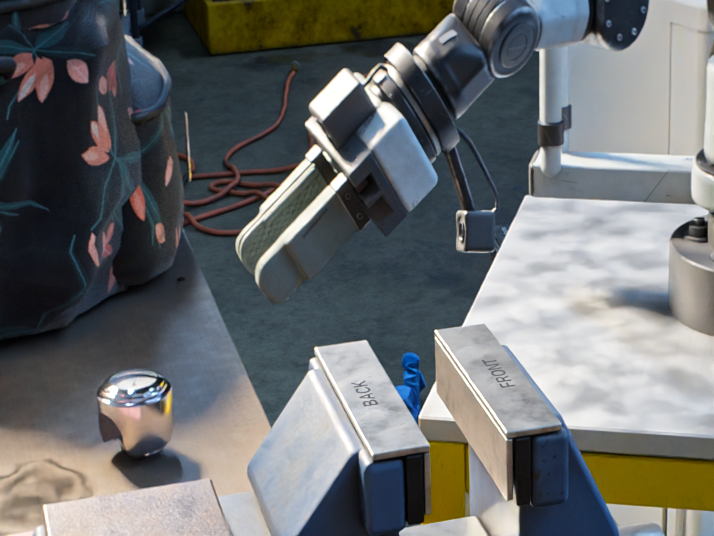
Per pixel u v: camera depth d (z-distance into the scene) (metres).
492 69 1.305
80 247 1.475
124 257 1.556
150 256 1.569
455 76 1.292
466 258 4.848
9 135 1.443
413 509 0.864
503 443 0.874
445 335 0.971
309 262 1.284
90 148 1.489
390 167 1.267
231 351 1.469
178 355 1.464
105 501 0.914
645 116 2.403
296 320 4.498
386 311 4.538
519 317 1.565
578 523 0.913
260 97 6.221
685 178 1.566
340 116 1.275
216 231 5.029
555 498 0.885
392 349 4.331
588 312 1.572
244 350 4.343
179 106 6.145
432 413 1.402
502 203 5.226
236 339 4.401
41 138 1.462
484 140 5.750
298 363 4.270
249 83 6.377
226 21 6.679
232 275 4.772
